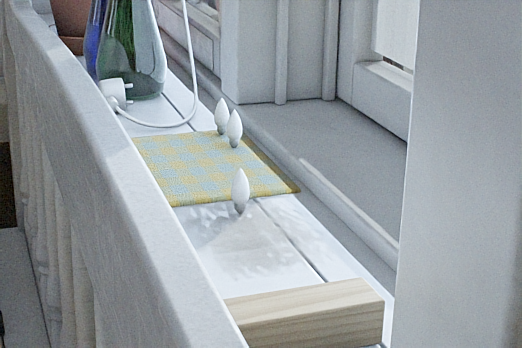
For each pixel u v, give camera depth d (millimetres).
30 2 1340
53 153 778
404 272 428
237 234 646
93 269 585
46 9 1430
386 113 821
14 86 1377
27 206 1221
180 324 355
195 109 919
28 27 960
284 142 797
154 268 395
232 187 670
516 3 319
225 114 838
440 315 398
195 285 382
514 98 326
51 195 963
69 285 875
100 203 517
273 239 639
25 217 1348
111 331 532
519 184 330
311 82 923
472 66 351
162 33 1229
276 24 886
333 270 594
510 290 344
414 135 404
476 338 370
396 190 693
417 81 396
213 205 695
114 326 517
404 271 428
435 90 382
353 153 773
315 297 499
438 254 394
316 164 745
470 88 355
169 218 440
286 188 724
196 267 396
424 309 412
